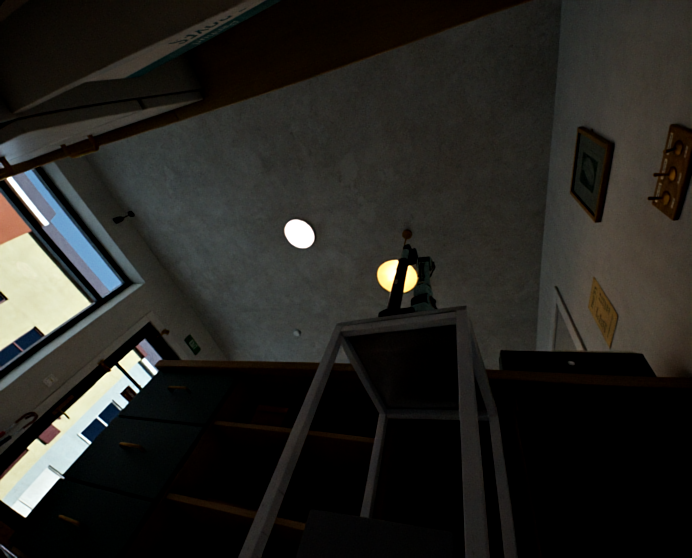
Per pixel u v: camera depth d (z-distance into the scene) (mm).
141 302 3705
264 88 699
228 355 4802
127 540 967
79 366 3107
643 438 842
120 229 3551
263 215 3124
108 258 3620
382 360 938
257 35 646
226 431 1292
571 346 2418
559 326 2343
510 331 3159
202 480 1227
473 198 2499
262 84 696
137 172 3225
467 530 413
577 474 815
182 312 4197
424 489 1327
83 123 533
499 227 2581
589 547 697
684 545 641
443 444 1362
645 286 1146
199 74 720
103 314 3331
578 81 1627
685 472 755
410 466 1248
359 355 953
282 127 2571
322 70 650
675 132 894
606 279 1460
